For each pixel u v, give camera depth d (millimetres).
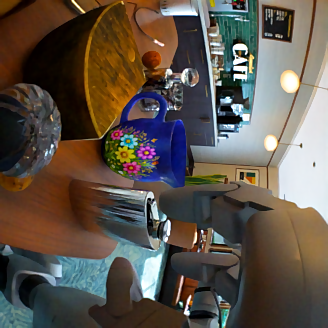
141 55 380
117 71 143
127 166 257
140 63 180
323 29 1334
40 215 169
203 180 1646
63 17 151
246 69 2412
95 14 106
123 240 221
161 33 477
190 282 3957
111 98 141
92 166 268
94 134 132
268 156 4577
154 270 3203
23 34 108
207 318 274
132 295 74
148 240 200
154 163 250
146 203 187
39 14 115
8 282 183
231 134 4113
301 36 1621
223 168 5388
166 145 238
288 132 3530
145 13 359
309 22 1364
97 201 204
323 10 1080
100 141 283
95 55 111
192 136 3444
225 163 5407
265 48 2045
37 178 167
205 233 4510
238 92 2728
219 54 2006
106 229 215
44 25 130
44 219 175
